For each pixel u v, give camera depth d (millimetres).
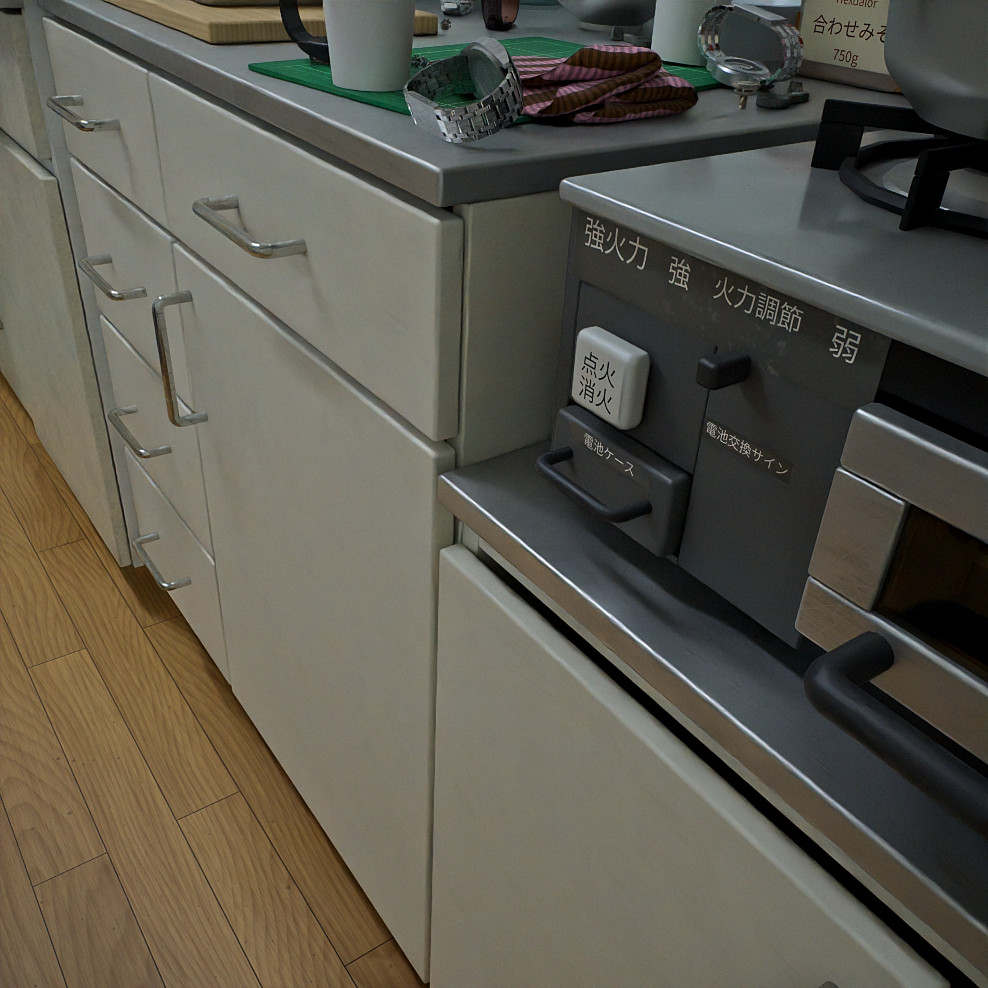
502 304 549
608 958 572
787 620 429
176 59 729
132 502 1319
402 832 805
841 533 371
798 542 411
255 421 819
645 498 470
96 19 855
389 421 612
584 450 499
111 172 956
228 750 1203
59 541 1548
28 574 1474
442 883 761
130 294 967
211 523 1023
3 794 1134
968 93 397
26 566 1490
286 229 657
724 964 477
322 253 622
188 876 1054
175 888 1041
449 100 609
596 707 506
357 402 642
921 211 410
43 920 1005
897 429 339
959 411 335
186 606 1230
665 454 464
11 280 1413
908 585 391
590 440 492
